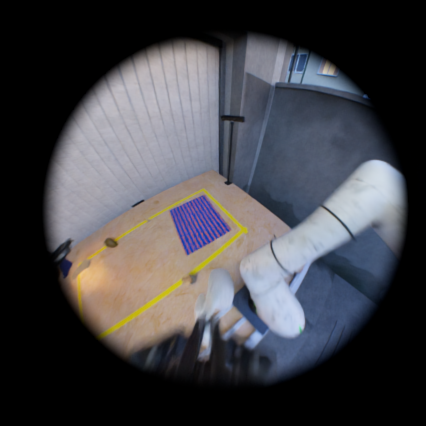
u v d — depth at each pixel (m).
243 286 0.422
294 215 1.399
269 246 0.260
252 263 0.277
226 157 1.199
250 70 0.434
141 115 0.453
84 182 0.418
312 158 0.825
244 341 0.061
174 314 0.338
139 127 0.501
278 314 0.190
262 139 1.147
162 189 0.991
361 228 0.111
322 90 0.404
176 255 0.524
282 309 0.194
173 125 0.650
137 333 0.248
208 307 0.128
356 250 0.757
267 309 0.209
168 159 0.825
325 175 0.800
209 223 0.666
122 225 0.611
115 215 0.750
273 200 1.607
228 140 1.002
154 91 0.397
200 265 0.501
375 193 0.086
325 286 1.014
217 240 0.598
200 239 0.592
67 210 0.383
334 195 0.157
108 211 0.674
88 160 0.376
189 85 0.482
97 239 0.510
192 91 0.526
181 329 0.069
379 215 0.088
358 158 0.486
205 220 0.679
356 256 0.769
